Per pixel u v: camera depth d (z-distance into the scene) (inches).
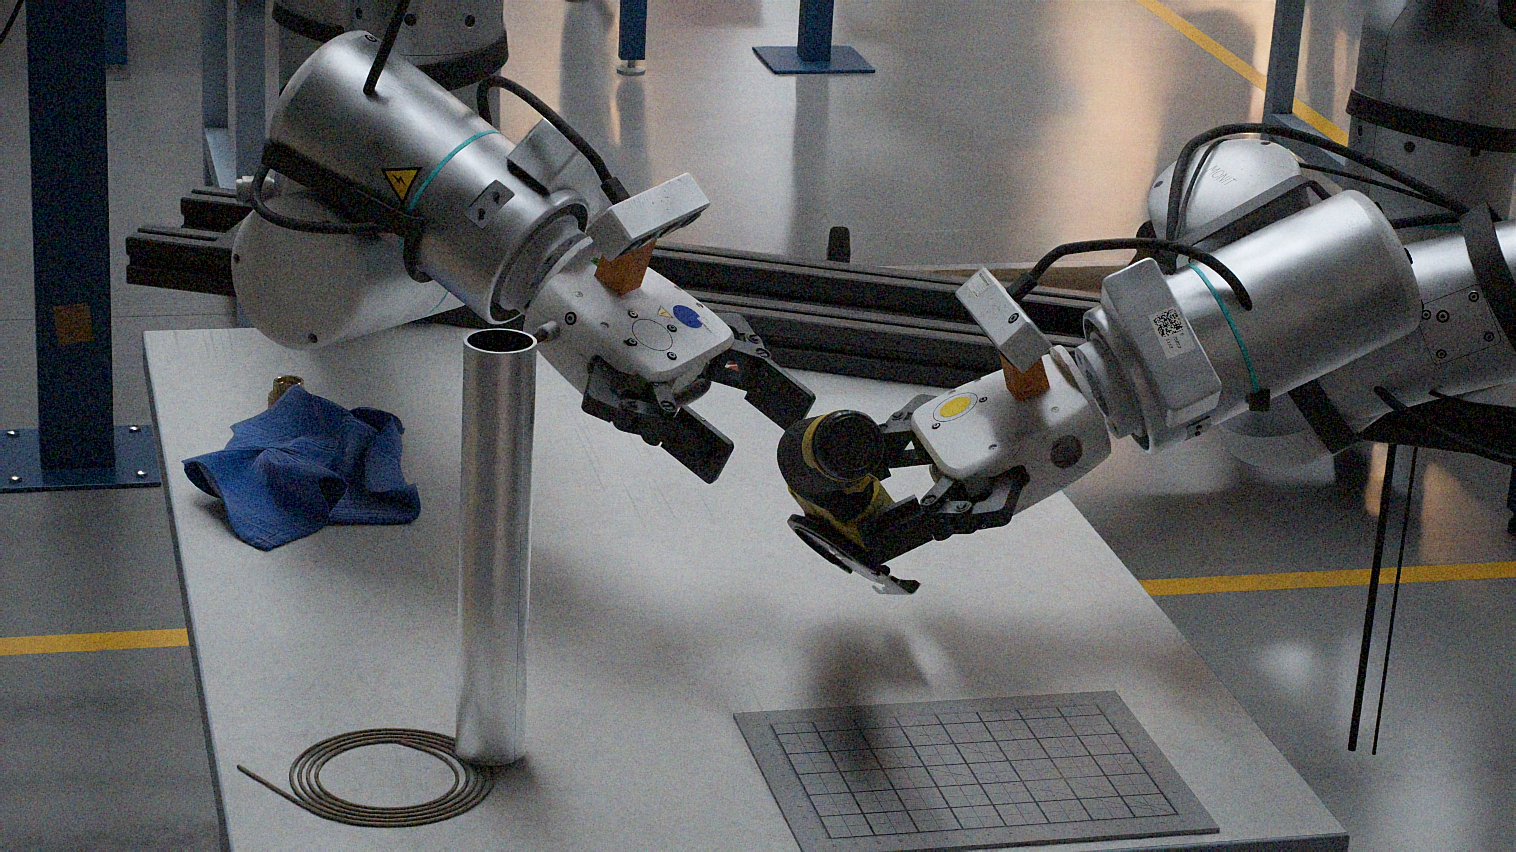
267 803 68.98
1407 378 80.86
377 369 94.44
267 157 78.47
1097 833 69.49
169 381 92.58
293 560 81.12
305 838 67.62
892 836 68.86
